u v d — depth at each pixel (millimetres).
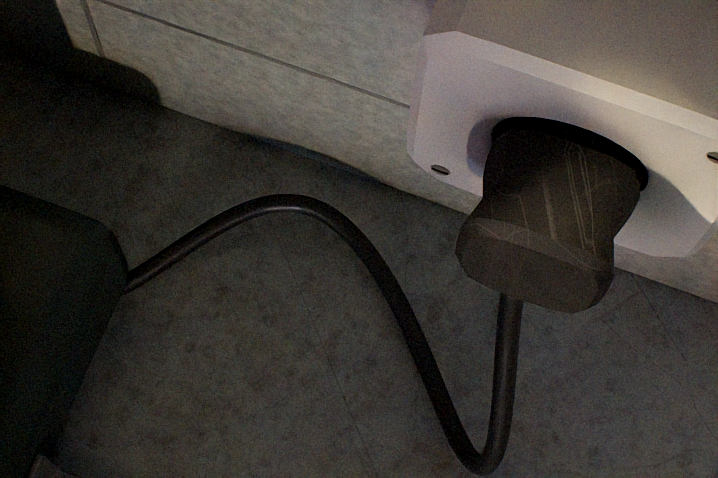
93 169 523
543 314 506
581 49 297
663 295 510
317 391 495
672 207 332
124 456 486
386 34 411
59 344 451
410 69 426
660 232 348
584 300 323
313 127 496
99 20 478
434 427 491
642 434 492
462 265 331
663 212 337
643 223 347
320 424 491
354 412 492
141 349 499
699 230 338
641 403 495
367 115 469
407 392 495
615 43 297
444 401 487
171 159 525
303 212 503
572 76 296
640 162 323
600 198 307
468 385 497
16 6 494
